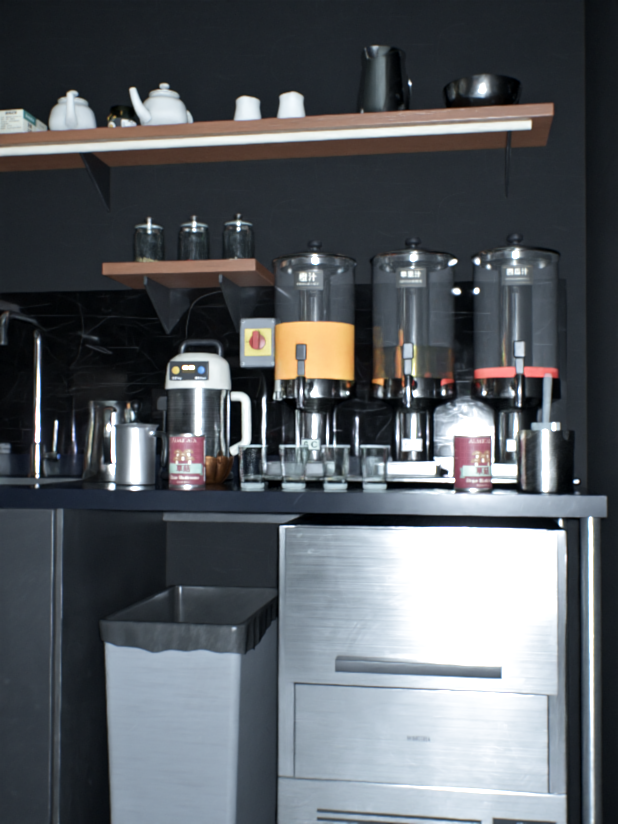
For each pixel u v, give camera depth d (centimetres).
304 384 211.3
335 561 185.2
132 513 234.4
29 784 191.3
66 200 268.8
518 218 247.6
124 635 196.7
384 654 183.0
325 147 248.3
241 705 196.8
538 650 178.2
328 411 226.2
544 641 178.1
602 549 214.4
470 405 246.9
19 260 270.6
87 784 206.6
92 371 264.6
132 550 234.4
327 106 257.0
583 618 178.3
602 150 213.4
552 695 179.6
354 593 184.3
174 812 195.7
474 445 185.8
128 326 263.2
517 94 232.6
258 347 247.4
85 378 264.9
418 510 178.0
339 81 256.7
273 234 258.4
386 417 250.5
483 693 181.8
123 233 265.6
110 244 266.2
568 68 246.7
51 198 269.6
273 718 230.8
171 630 194.6
